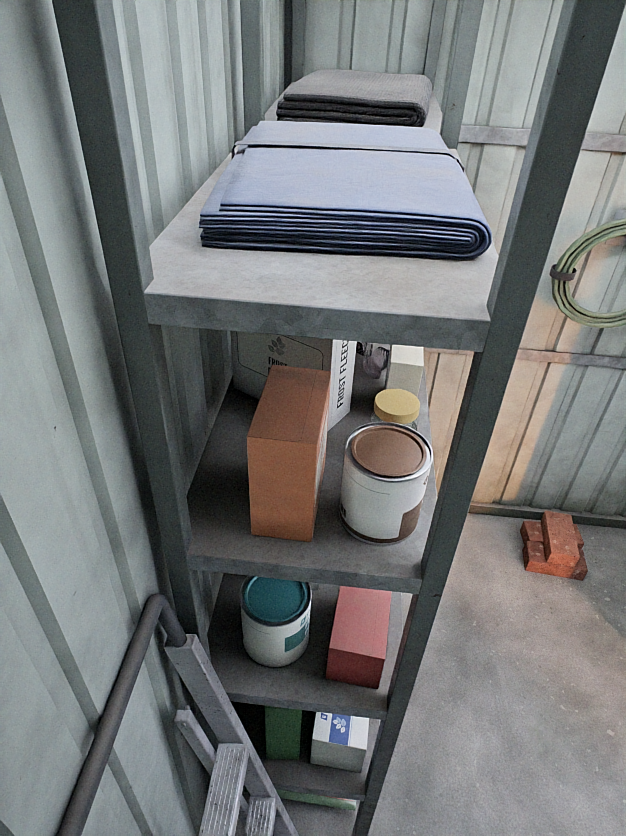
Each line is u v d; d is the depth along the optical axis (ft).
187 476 2.935
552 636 6.276
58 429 1.498
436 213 1.770
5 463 1.275
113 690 2.040
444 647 6.126
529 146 1.316
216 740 3.470
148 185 2.038
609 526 7.547
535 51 4.454
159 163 2.043
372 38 4.511
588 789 5.099
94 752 1.870
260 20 2.784
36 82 1.258
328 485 2.670
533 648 6.155
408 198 1.853
